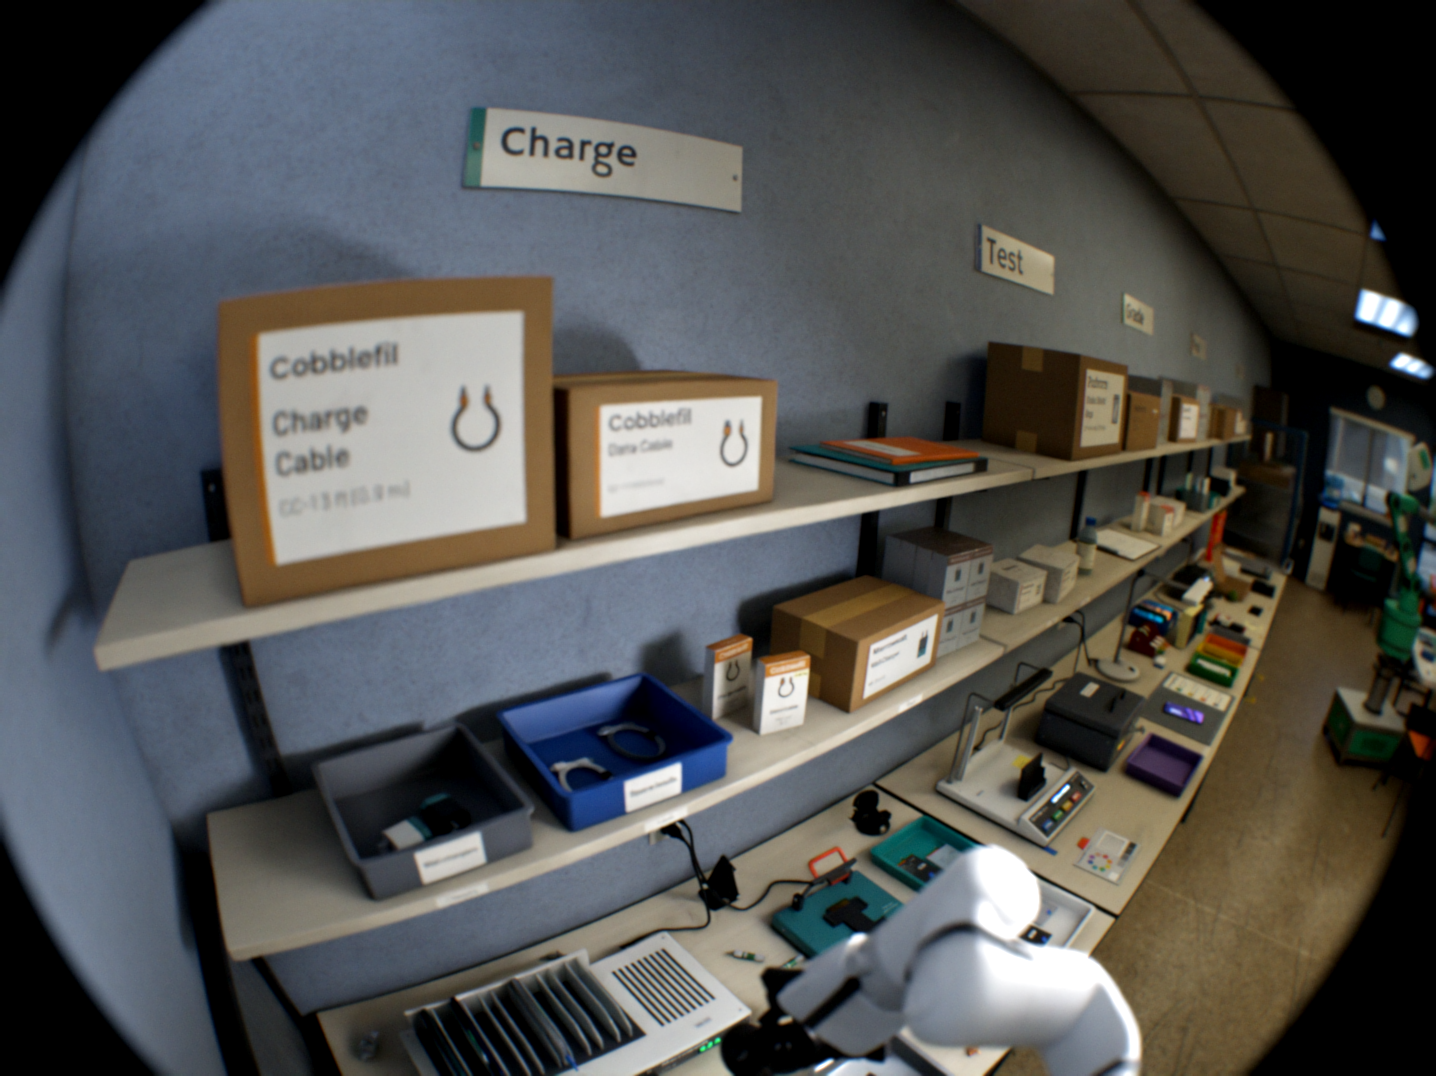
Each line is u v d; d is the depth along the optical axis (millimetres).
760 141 920
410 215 669
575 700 930
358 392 469
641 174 822
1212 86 1004
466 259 730
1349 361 4781
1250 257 2612
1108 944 1874
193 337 555
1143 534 2052
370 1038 767
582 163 769
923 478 937
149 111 406
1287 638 4303
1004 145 1304
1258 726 3116
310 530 475
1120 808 1382
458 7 587
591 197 798
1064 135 1480
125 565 562
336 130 573
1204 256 2703
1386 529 4727
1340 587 5406
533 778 801
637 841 1169
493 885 656
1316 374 5246
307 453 458
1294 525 3963
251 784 717
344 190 609
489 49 638
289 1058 607
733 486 752
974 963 320
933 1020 307
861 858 1314
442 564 550
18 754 252
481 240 733
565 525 641
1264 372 5142
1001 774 1524
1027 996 306
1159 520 2039
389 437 494
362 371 466
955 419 1366
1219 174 1628
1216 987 1498
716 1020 875
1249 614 2537
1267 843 2148
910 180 1139
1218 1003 1423
